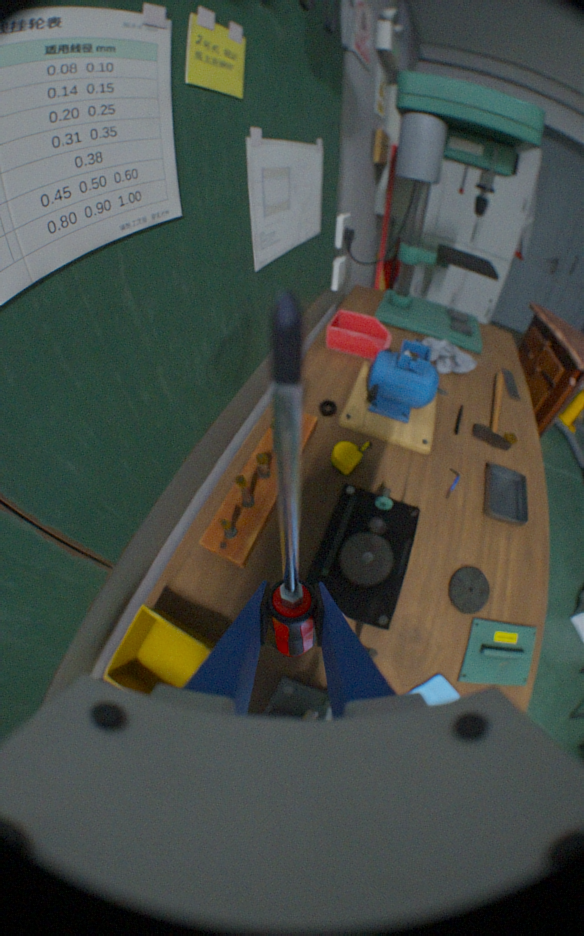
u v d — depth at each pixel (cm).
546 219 133.8
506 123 25.6
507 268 142.9
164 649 32.1
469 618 35.4
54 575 17.7
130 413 24.0
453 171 112.3
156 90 9.1
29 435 14.2
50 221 9.9
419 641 34.1
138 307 20.5
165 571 40.6
